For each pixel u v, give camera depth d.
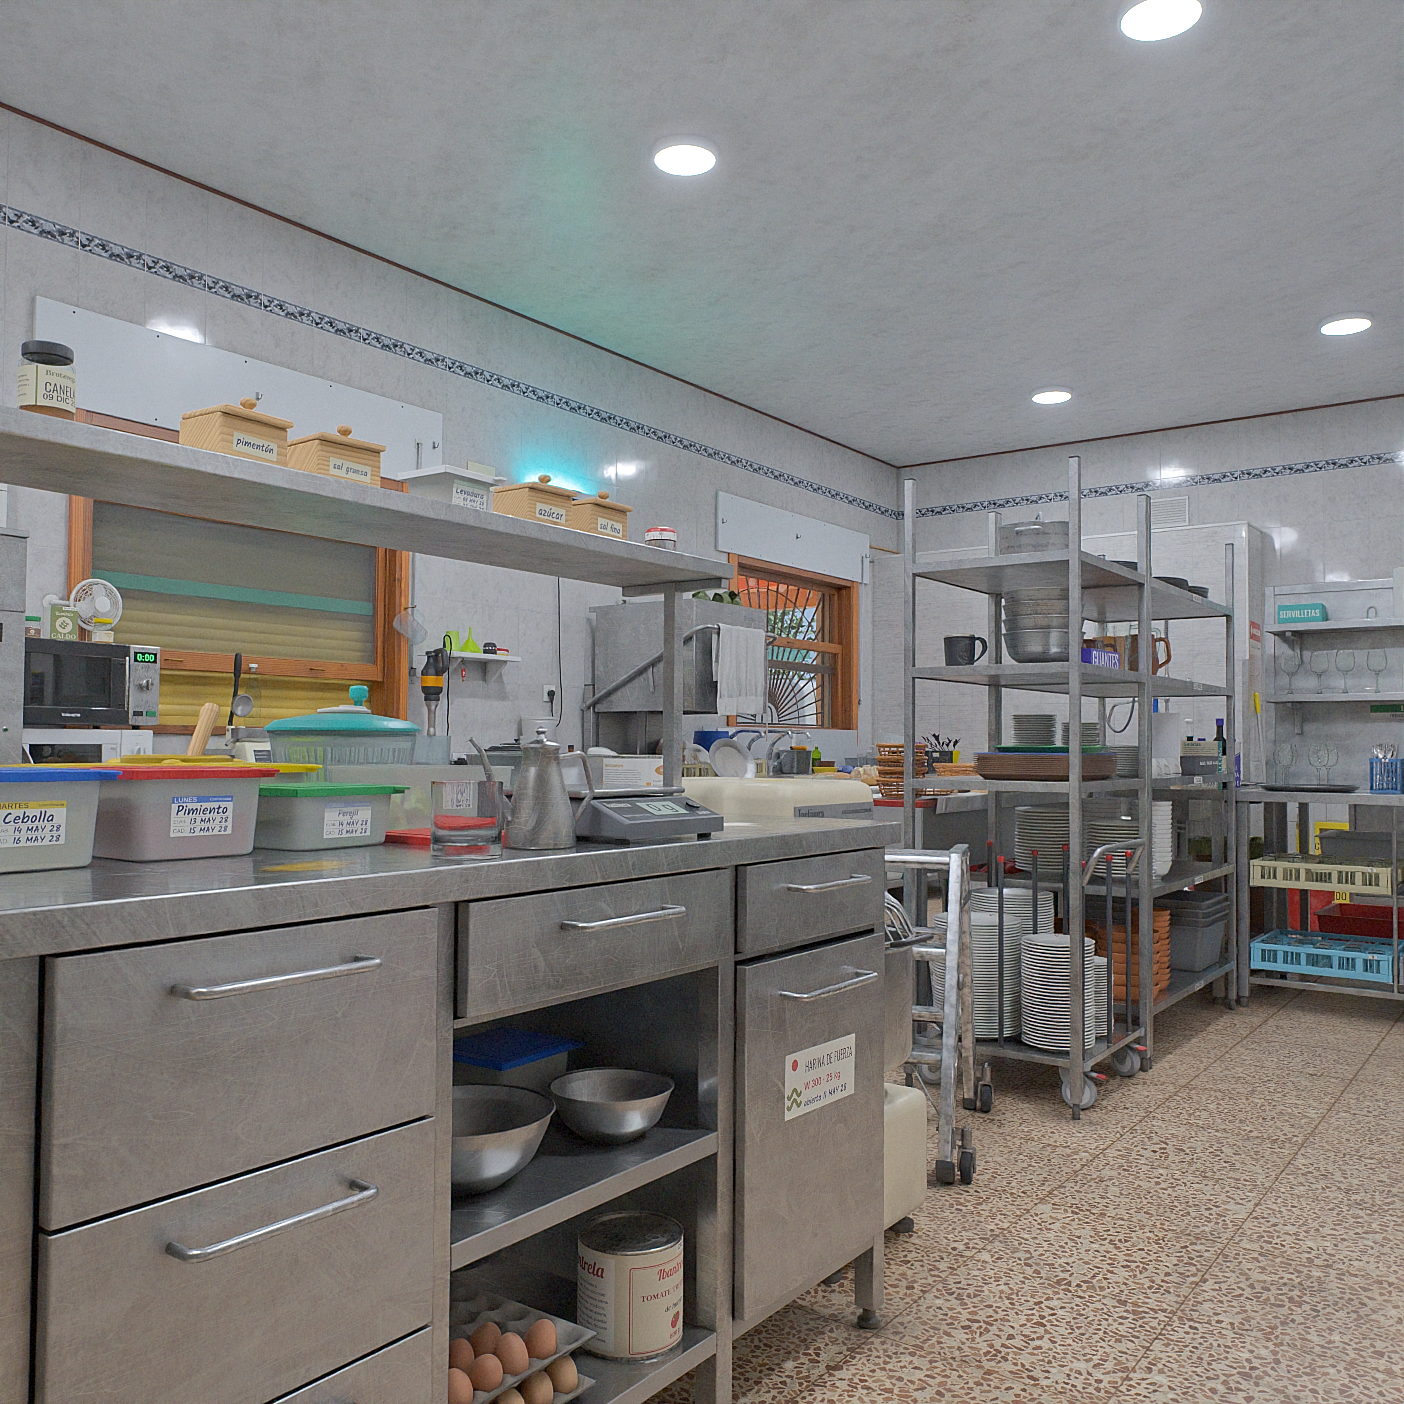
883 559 9.127
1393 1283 2.374
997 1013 3.818
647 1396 1.651
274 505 1.727
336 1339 1.225
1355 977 4.680
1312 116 4.211
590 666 6.596
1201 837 6.016
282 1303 1.176
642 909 1.624
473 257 5.486
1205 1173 2.982
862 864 2.109
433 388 5.729
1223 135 4.346
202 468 1.518
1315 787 4.784
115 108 4.218
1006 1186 2.884
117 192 4.513
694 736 7.102
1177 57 3.858
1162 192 4.794
